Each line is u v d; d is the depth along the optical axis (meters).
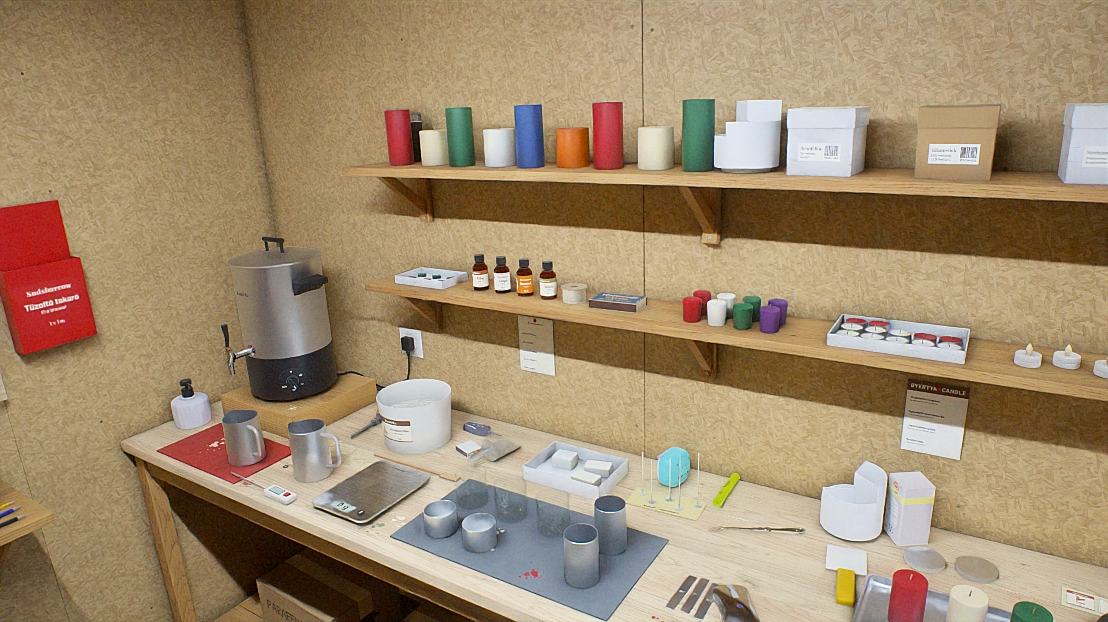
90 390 1.833
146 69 1.856
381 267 2.040
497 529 1.446
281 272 1.839
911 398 1.353
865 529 1.339
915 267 1.292
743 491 1.553
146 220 1.906
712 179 1.245
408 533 1.444
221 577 2.233
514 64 1.630
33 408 1.721
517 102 1.653
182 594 2.049
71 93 1.710
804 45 1.293
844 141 1.153
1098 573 1.232
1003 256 1.211
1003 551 1.308
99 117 1.772
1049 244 1.170
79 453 1.826
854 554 1.313
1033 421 1.252
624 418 1.727
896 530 1.342
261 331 1.874
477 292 1.710
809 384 1.457
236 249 2.149
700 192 1.474
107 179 1.807
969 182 1.049
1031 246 1.185
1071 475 1.241
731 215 1.452
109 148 1.802
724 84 1.389
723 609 1.172
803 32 1.288
